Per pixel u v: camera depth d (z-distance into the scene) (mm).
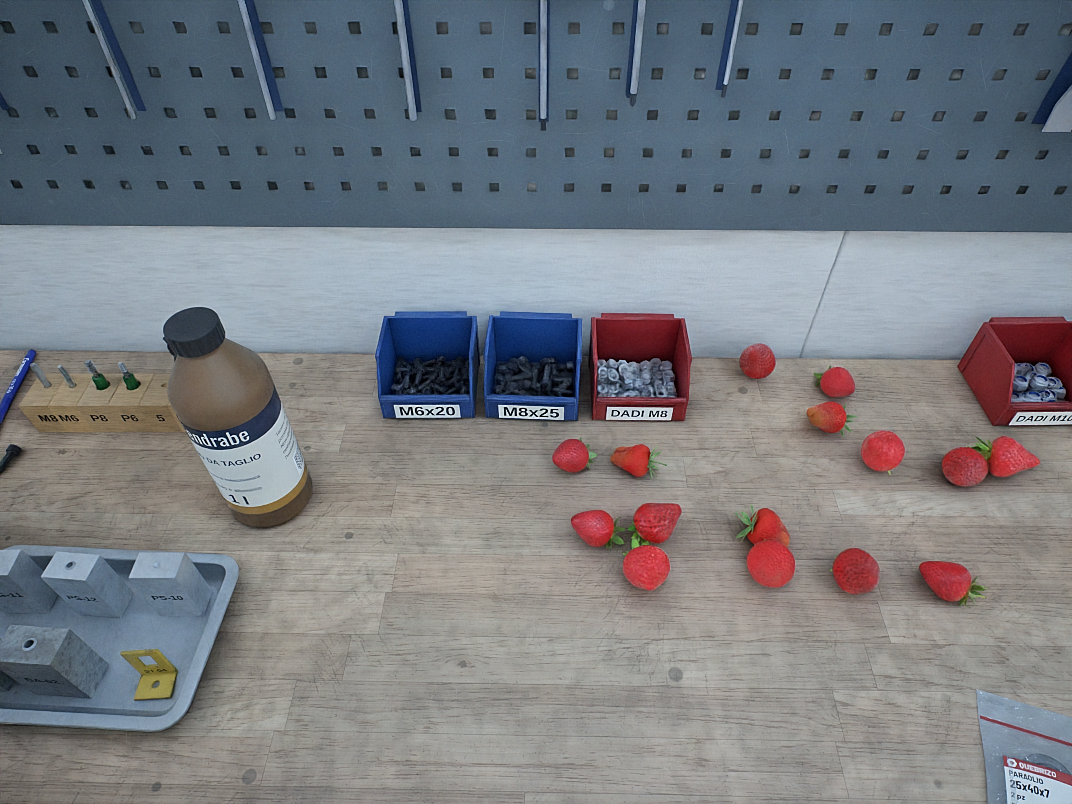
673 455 781
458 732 586
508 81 647
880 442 730
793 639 639
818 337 887
